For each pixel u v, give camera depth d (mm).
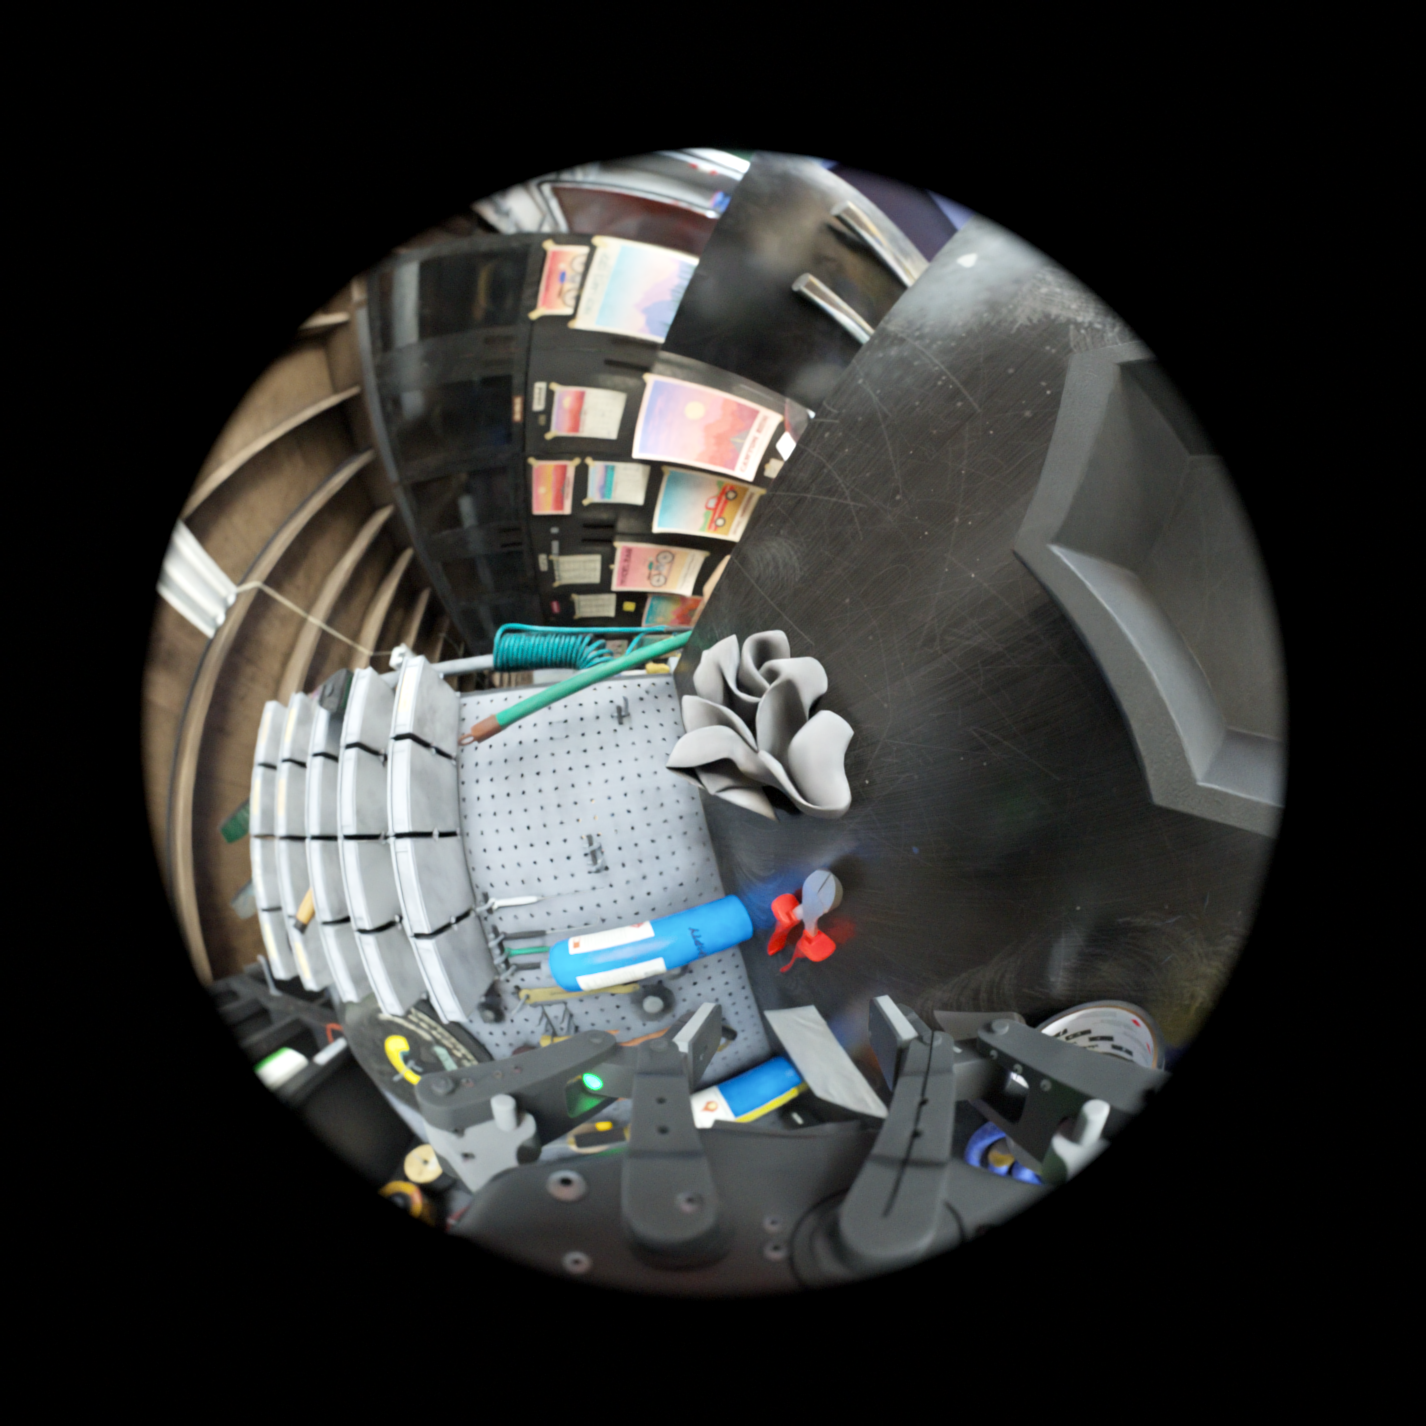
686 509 1178
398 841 144
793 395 148
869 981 134
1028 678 63
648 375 473
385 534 697
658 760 421
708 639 329
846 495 121
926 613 102
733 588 260
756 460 929
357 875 101
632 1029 246
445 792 243
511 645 369
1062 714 50
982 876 80
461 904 203
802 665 168
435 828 200
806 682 157
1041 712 59
